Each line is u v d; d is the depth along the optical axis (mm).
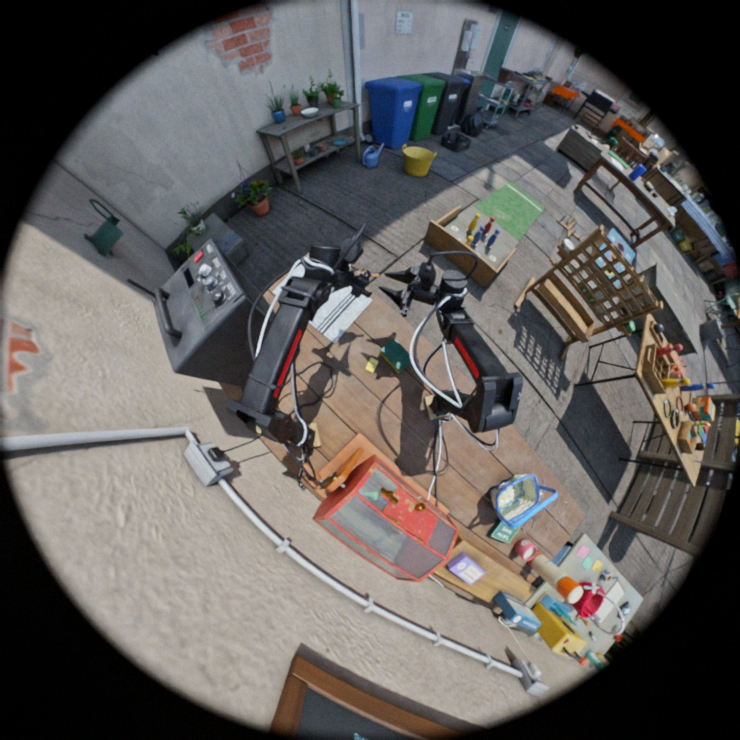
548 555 628
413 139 2086
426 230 1765
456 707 170
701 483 648
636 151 1369
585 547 613
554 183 2074
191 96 637
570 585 385
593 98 2342
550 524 663
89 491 152
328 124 1604
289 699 107
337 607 347
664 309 1149
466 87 1544
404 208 1815
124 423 299
